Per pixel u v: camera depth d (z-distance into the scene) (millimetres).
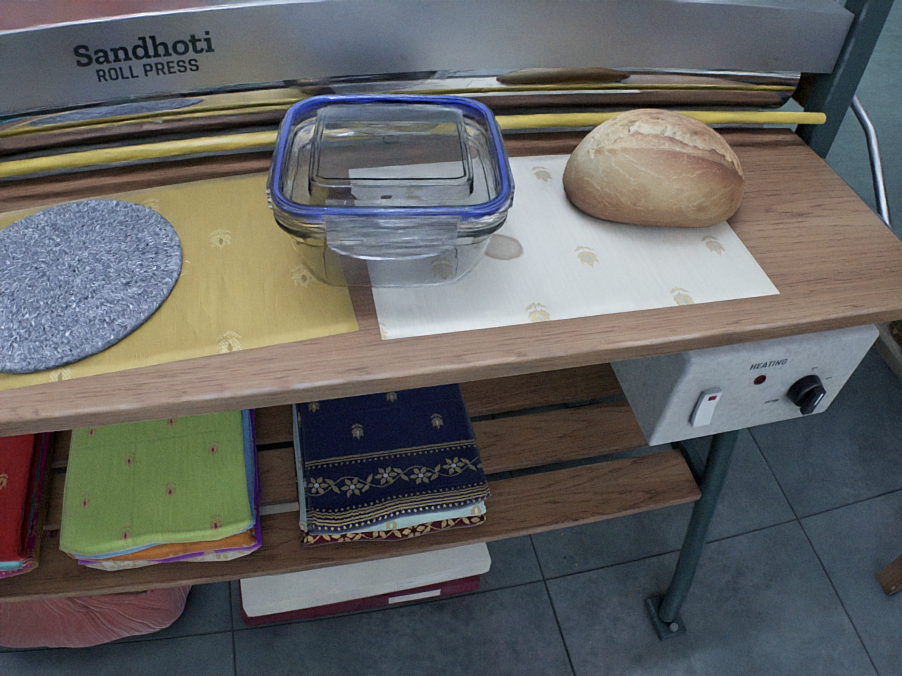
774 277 511
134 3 469
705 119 612
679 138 498
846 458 1438
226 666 1064
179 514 785
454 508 868
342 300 462
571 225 536
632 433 1027
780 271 517
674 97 625
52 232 484
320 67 517
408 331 447
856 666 1109
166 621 1054
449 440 935
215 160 571
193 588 1154
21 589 782
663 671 1105
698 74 607
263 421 998
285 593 1050
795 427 1493
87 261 464
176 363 415
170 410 400
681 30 557
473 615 1163
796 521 1323
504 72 568
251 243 497
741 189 522
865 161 1278
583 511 930
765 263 523
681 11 543
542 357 441
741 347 527
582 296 480
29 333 413
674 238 535
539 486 954
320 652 1097
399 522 863
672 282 498
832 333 545
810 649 1133
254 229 509
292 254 491
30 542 792
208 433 871
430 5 499
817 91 645
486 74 566
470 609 1170
